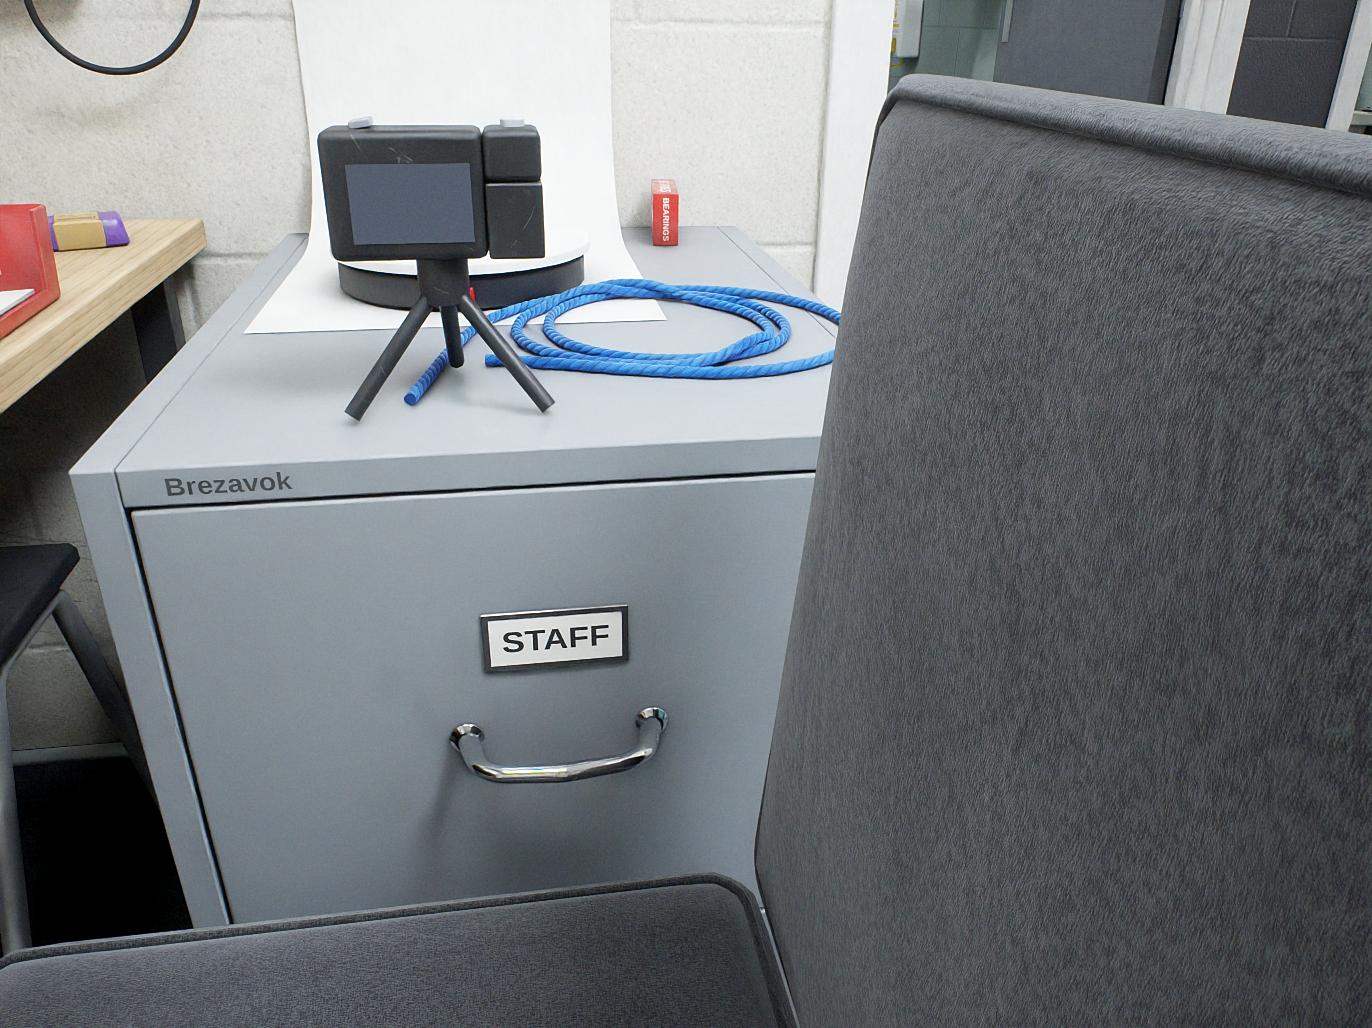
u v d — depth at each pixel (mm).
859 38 1049
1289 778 183
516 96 1025
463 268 557
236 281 1061
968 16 4079
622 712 618
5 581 884
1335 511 173
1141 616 231
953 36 4225
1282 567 184
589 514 557
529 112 1033
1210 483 204
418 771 611
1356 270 176
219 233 1037
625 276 886
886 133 398
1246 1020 198
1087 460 252
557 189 1043
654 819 659
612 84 1041
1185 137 233
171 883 1182
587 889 601
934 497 334
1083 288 256
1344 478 172
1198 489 208
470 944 552
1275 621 185
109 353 1069
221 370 641
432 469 530
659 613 592
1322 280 183
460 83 1011
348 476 523
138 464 507
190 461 511
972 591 310
